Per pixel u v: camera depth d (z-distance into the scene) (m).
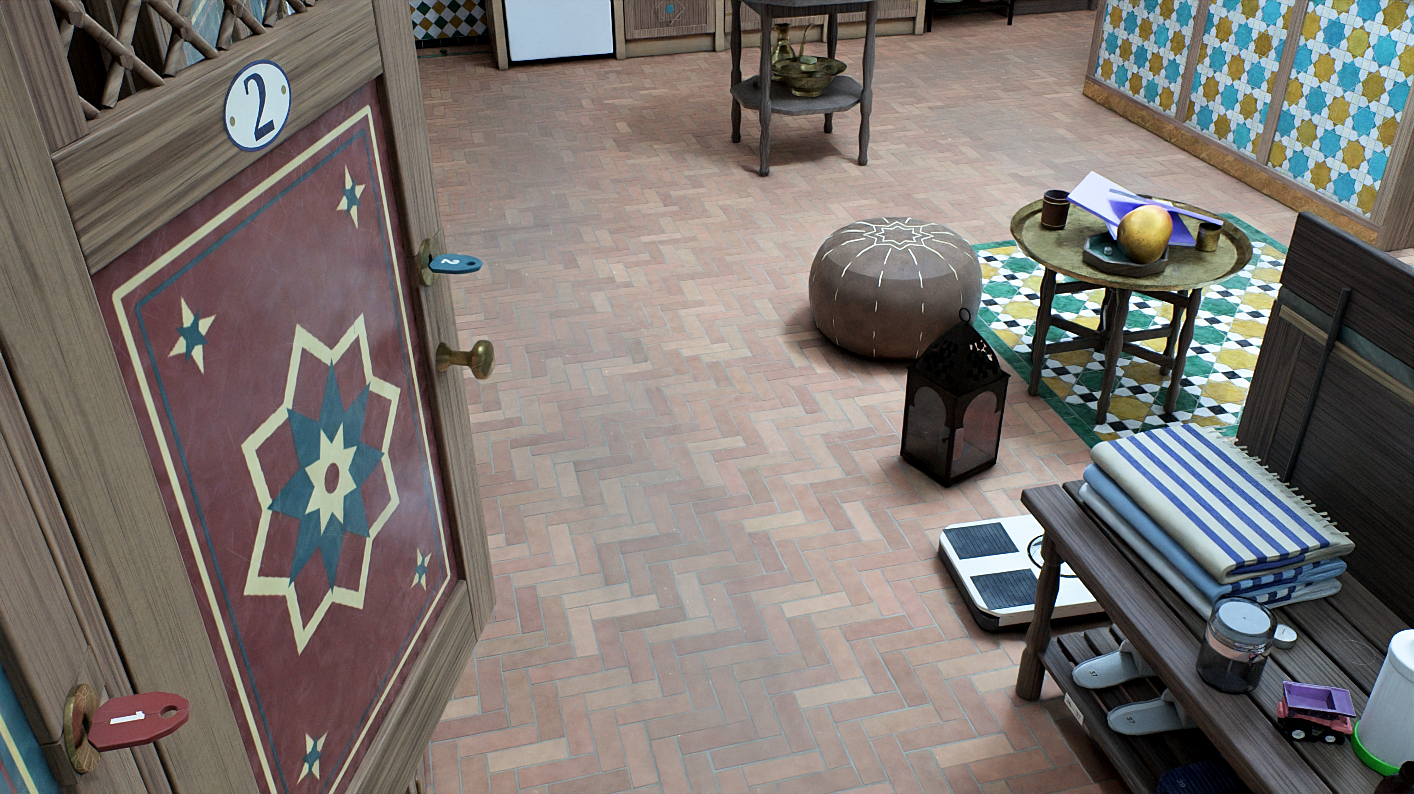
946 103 5.392
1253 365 3.275
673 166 4.738
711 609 2.444
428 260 0.776
